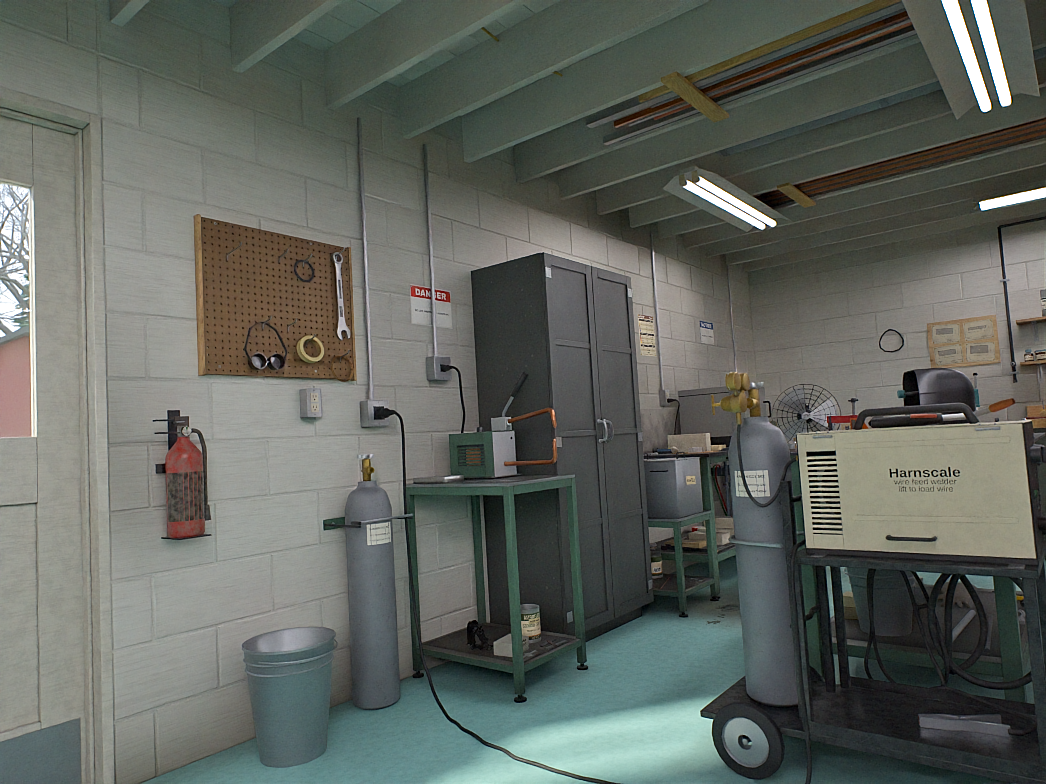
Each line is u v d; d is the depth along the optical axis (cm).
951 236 540.9
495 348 334.9
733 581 441.0
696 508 388.6
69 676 206.5
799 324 611.4
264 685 215.5
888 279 567.9
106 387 213.1
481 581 326.9
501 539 331.0
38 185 211.3
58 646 205.0
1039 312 506.0
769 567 203.1
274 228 262.5
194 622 227.0
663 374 494.8
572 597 313.2
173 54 238.1
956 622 253.9
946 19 244.3
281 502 254.9
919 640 235.9
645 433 463.0
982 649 203.0
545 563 314.6
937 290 546.2
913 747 169.1
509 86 278.4
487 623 325.0
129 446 216.4
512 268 329.0
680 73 276.5
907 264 559.5
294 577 256.4
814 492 199.8
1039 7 270.8
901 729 182.9
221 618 234.0
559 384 319.6
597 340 346.5
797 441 191.7
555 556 311.2
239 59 251.0
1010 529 161.5
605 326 355.0
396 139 314.9
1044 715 154.0
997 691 242.1
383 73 263.9
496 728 236.0
